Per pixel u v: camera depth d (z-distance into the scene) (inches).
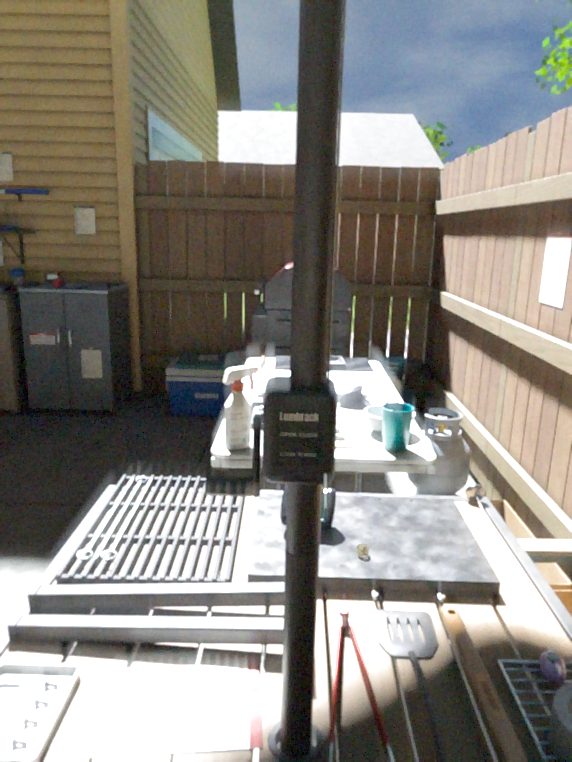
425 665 32.83
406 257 171.46
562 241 86.96
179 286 173.41
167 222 170.50
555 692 30.62
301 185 21.00
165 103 206.41
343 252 171.54
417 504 49.58
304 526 24.14
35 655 32.85
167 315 177.26
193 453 138.64
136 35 168.29
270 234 170.68
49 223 169.36
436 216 168.41
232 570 41.52
